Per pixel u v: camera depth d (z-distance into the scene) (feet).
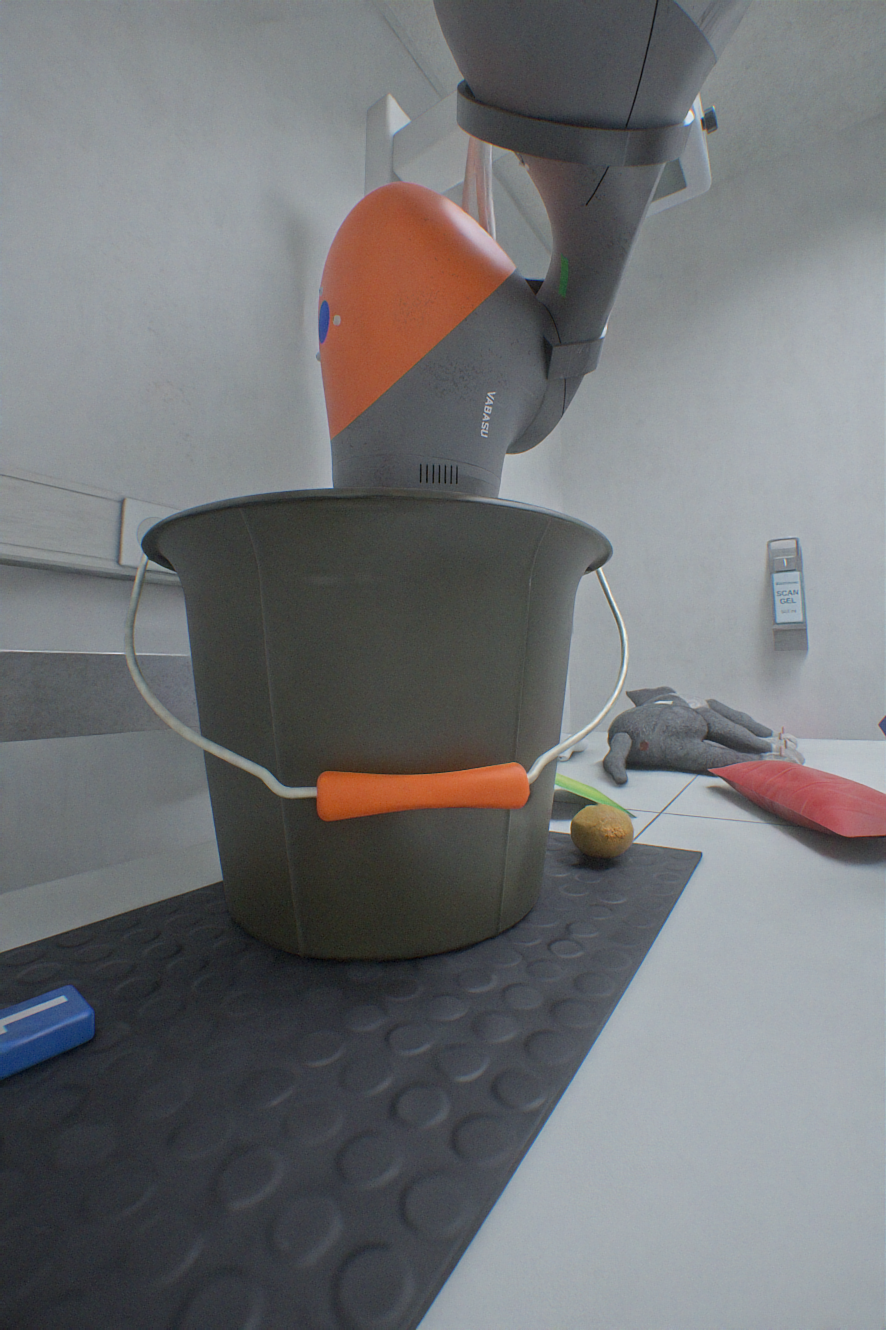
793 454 4.881
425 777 0.823
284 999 0.765
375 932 0.861
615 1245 0.413
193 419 2.446
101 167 2.097
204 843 1.552
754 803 1.857
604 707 1.012
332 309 0.916
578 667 6.008
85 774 1.976
